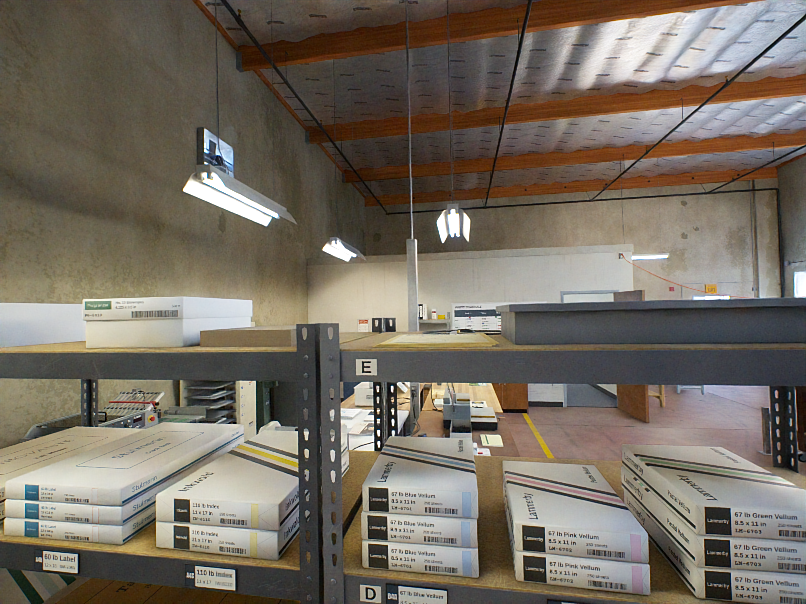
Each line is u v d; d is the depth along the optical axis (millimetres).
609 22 5126
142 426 2910
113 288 3453
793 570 595
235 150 5397
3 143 2645
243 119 5618
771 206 10677
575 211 11628
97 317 856
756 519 604
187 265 4394
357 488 1030
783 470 1086
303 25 5076
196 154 4591
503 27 4850
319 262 7751
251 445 1070
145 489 860
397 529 698
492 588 654
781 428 1109
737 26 5240
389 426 1300
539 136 8524
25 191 2772
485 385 4641
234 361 742
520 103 7171
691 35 5397
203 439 1107
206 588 742
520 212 11897
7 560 820
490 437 2736
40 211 2868
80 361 800
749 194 10862
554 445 5005
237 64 5456
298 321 7328
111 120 3475
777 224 10644
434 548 686
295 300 7219
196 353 756
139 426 2883
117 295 3492
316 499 705
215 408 4029
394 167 10047
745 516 606
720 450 842
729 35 5394
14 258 2694
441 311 7341
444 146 8862
